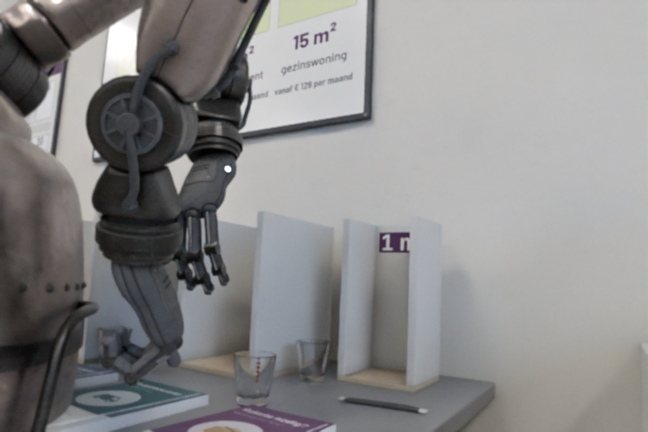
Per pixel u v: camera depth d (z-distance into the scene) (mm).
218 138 500
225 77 363
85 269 968
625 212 692
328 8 1017
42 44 632
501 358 756
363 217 922
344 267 743
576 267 717
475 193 814
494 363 760
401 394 646
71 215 450
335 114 970
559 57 770
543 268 741
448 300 814
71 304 440
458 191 830
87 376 605
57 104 1570
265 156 1074
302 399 596
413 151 885
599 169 718
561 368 708
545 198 754
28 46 625
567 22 770
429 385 711
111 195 338
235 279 893
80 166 1469
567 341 709
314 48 1022
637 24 714
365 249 792
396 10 945
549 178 754
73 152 1502
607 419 668
